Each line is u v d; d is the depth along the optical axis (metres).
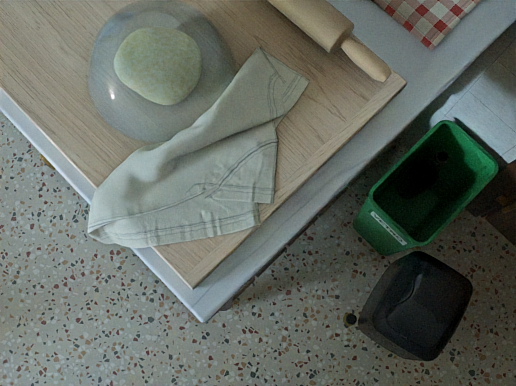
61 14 0.883
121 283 1.670
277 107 0.843
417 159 1.664
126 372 1.618
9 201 1.718
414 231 1.670
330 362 1.629
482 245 1.703
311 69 0.868
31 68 0.864
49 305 1.655
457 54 0.897
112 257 1.685
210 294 0.816
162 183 0.824
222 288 0.817
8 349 1.628
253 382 1.615
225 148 0.827
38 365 1.619
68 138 0.841
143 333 1.641
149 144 0.841
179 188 0.822
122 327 1.643
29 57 0.868
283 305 1.661
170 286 0.818
